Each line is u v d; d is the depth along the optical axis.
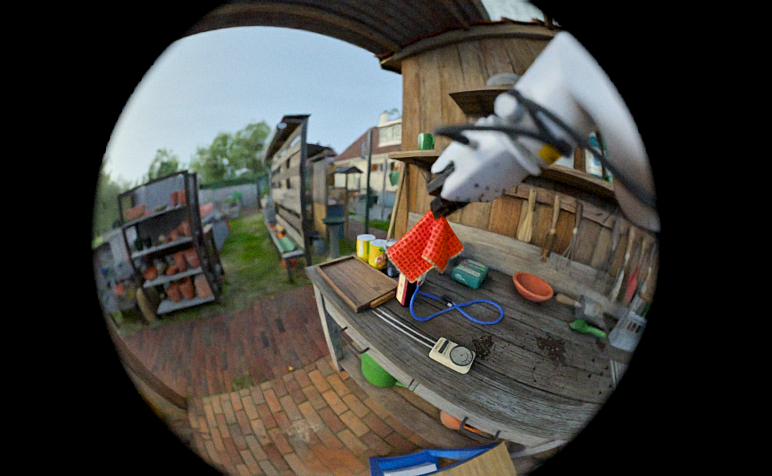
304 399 0.594
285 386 0.649
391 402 0.537
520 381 0.146
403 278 0.406
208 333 0.773
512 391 0.133
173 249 0.838
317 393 0.661
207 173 7.974
